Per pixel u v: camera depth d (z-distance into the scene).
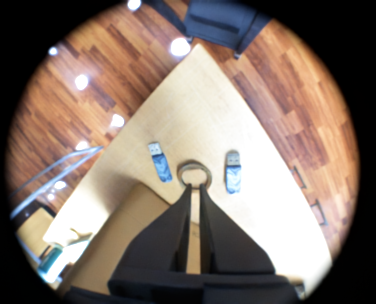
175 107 0.151
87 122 1.272
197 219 0.227
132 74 0.991
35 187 2.100
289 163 1.058
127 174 0.213
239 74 0.857
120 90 1.067
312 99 0.818
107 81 1.050
